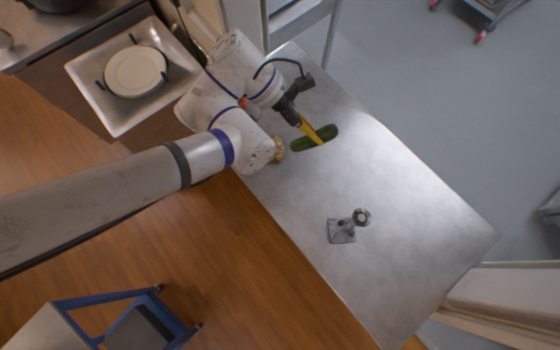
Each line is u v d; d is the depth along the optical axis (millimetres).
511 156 1968
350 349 1579
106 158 1968
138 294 1398
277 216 908
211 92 596
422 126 2048
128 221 1821
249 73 596
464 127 2045
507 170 1934
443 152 1979
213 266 1728
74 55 1267
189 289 1684
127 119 1082
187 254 1752
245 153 559
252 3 851
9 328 1616
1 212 321
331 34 1584
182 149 482
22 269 384
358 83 2174
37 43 1171
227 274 1712
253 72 598
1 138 2021
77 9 1234
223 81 591
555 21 2380
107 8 1236
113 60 1170
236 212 1839
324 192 934
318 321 1626
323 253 869
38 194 349
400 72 2208
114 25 1284
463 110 2093
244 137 565
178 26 1279
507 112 2086
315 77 1088
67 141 2013
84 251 1759
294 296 1670
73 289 1685
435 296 828
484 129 2039
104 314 1640
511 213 1834
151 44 1204
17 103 2119
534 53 2268
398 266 856
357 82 2177
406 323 804
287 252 1755
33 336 836
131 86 1143
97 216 385
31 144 2005
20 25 1204
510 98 2127
